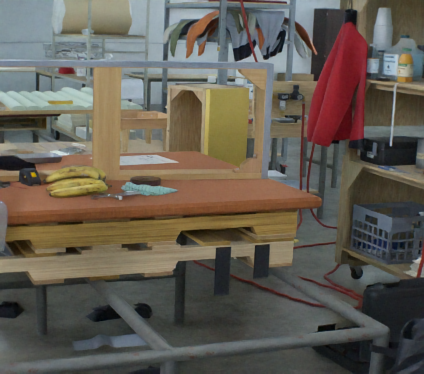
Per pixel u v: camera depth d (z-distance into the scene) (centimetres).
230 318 397.6
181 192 295.0
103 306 391.6
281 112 563.9
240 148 413.8
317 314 405.9
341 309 256.5
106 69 304.0
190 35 778.5
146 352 216.8
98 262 275.4
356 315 249.9
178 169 327.9
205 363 343.3
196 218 282.9
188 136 424.8
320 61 1473.8
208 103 395.7
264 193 296.9
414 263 408.4
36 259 268.2
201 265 482.7
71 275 273.4
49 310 401.2
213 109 397.5
